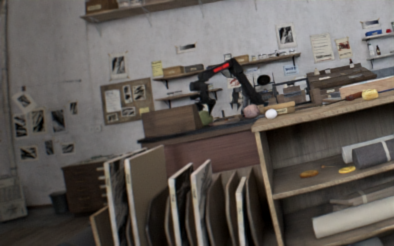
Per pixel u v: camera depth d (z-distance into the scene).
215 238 1.146
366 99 1.341
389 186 1.515
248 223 1.265
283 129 1.628
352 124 1.699
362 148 1.296
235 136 1.675
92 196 2.961
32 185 3.385
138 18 4.117
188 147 1.617
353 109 1.247
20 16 3.767
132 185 1.063
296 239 1.228
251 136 1.691
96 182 3.007
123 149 3.756
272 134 1.613
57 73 3.752
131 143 3.792
